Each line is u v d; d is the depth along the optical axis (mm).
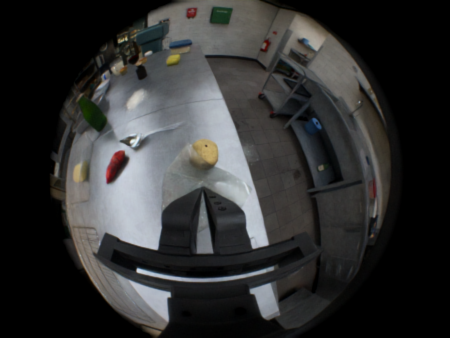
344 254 576
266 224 1148
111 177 201
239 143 299
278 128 1508
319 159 1280
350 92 571
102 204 186
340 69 483
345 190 726
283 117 1602
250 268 65
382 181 392
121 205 204
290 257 62
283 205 1234
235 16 638
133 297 107
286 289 923
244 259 52
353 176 621
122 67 264
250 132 1395
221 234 65
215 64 1789
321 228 1060
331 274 645
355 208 580
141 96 291
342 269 497
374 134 442
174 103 301
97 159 208
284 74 2250
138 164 240
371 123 438
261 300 183
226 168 276
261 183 1252
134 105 277
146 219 213
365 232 370
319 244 1180
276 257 58
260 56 1901
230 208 80
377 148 441
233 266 51
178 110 296
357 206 556
